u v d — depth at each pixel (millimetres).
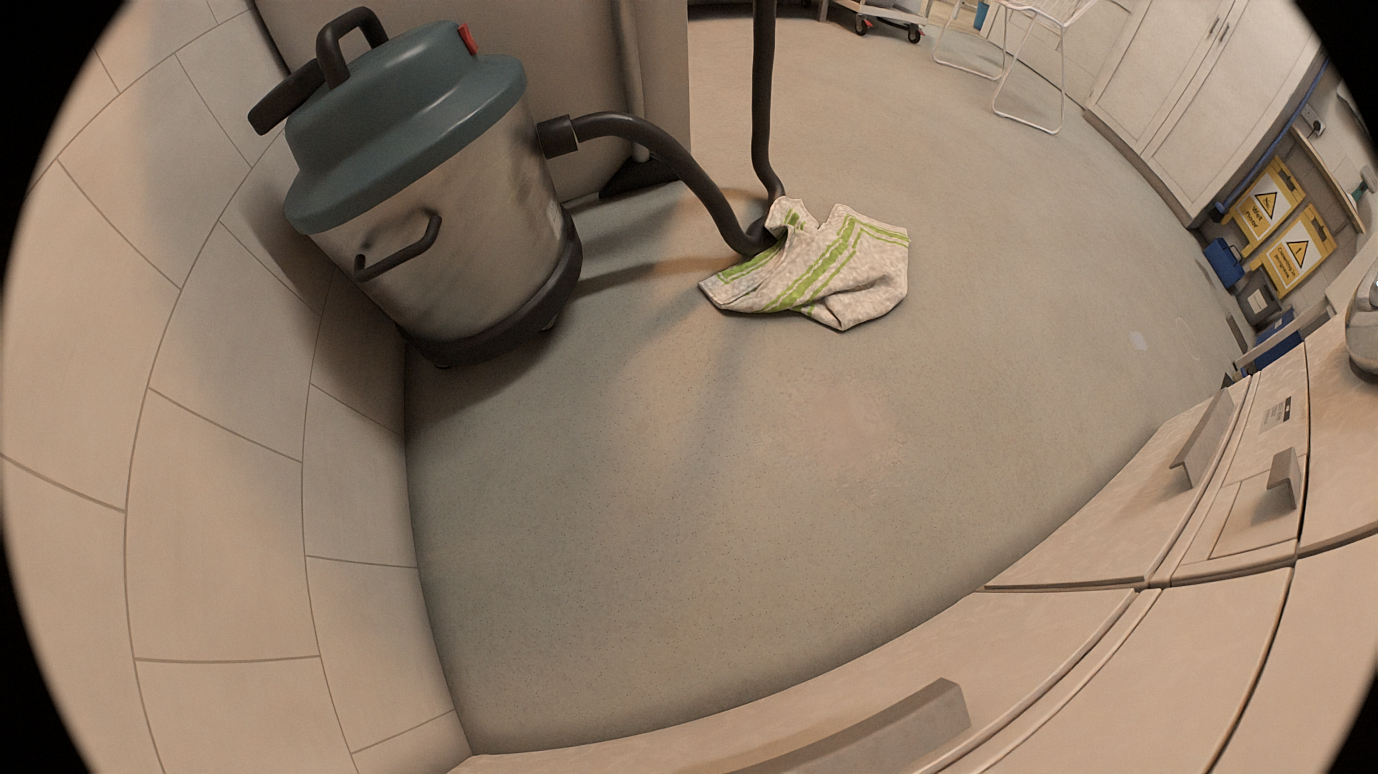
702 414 517
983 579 432
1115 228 760
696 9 1282
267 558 197
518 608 422
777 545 457
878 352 554
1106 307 622
